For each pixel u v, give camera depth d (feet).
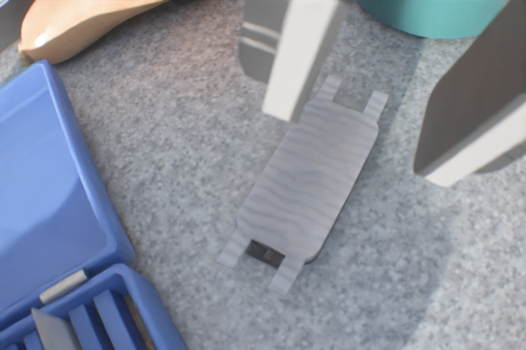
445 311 0.365
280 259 0.414
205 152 0.485
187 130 0.503
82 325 0.359
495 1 0.455
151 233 0.448
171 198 0.464
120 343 0.347
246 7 0.197
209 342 0.386
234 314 0.396
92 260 0.371
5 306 0.404
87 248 0.423
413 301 0.376
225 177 0.466
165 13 0.613
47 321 0.332
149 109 0.527
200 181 0.468
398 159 0.446
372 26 0.540
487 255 0.382
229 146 0.483
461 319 0.359
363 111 0.480
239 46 0.229
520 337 0.338
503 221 0.395
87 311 0.368
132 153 0.500
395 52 0.514
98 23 0.547
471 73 0.222
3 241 0.436
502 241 0.386
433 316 0.365
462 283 0.375
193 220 0.448
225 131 0.494
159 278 0.423
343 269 0.401
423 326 0.363
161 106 0.526
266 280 0.407
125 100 0.541
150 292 0.383
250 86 0.519
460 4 0.448
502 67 0.182
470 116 0.205
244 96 0.513
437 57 0.502
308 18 0.170
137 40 0.594
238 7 0.593
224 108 0.509
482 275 0.374
